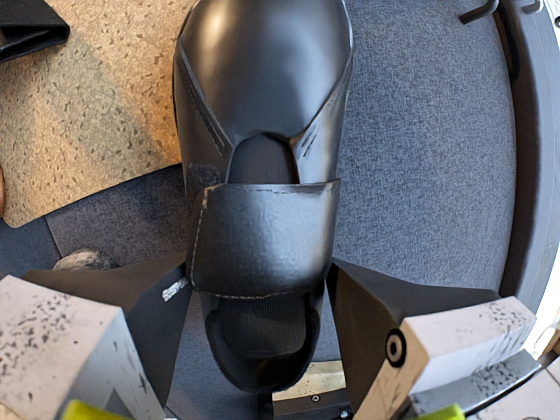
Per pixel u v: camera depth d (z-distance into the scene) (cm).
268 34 6.5
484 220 15.2
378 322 5.1
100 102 10.9
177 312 7.0
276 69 6.9
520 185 14.5
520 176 14.3
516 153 13.7
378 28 10.9
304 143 7.3
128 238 13.8
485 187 14.4
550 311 127.6
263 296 6.9
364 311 5.9
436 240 15.3
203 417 20.6
